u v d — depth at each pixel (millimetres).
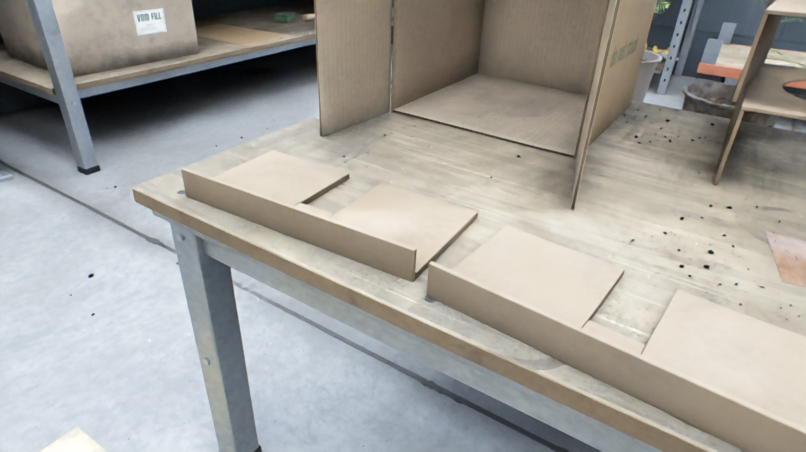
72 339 965
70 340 963
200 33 2117
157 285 1110
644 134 726
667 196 564
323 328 1017
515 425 839
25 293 1072
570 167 620
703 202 555
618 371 324
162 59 1746
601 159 644
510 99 825
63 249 1210
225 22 2340
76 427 805
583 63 846
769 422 279
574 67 857
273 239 463
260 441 796
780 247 482
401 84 759
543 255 444
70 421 815
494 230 490
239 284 1124
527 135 695
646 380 314
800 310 404
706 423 301
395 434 817
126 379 889
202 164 589
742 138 727
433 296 398
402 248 407
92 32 1548
